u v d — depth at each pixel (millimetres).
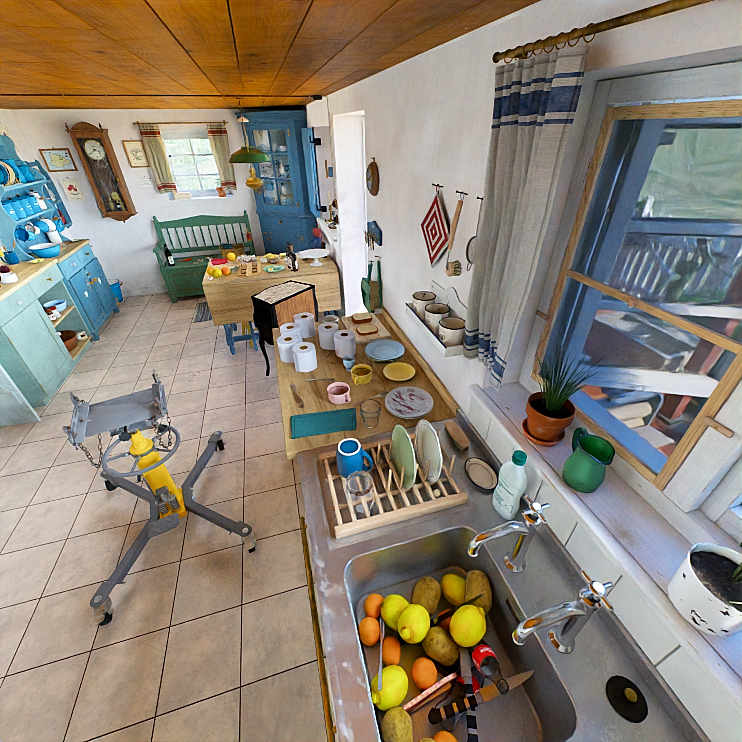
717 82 556
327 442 1245
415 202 1413
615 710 667
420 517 1009
